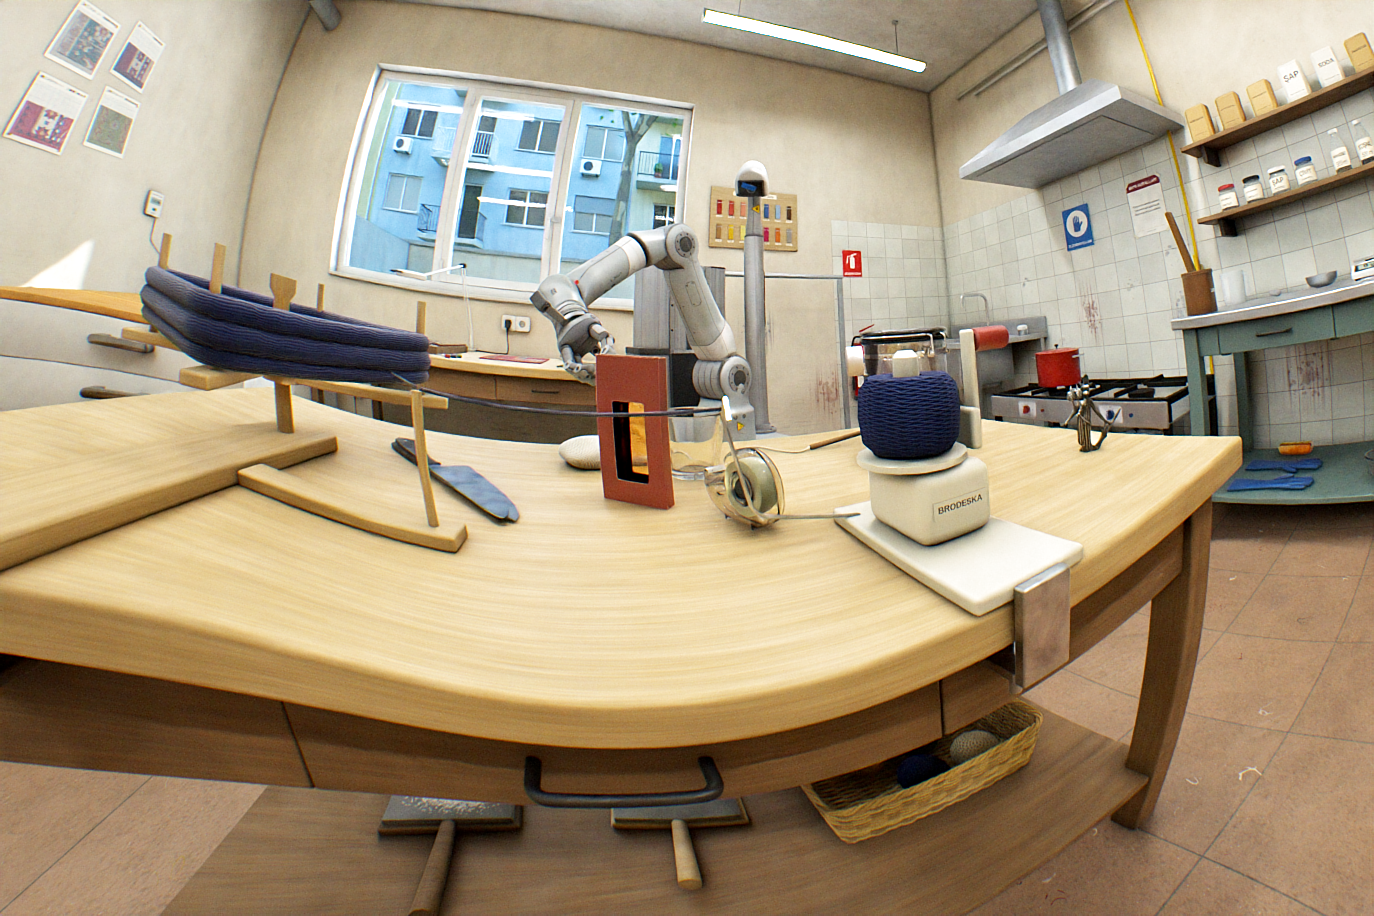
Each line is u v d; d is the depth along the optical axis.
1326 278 1.287
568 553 0.234
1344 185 1.391
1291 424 1.414
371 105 1.774
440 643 0.074
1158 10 2.251
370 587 0.074
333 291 1.338
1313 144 1.523
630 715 0.095
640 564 0.246
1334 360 1.320
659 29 2.917
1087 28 2.688
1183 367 1.935
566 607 0.163
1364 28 1.302
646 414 0.290
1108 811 0.177
